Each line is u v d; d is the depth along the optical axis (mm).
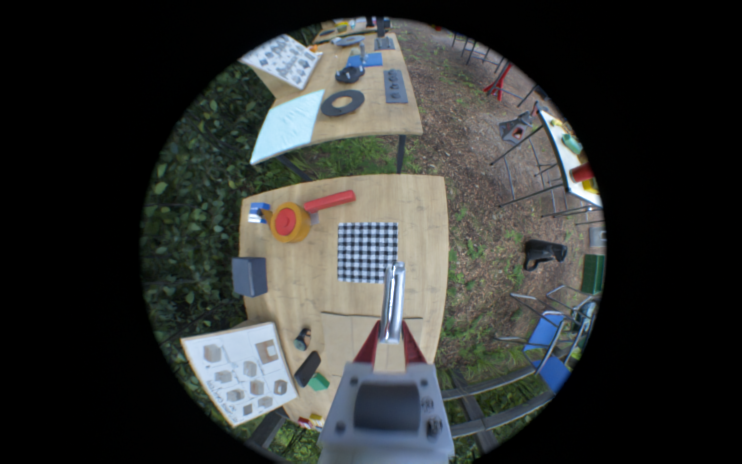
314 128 370
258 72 217
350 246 361
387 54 326
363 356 118
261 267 373
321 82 367
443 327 1061
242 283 328
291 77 302
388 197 348
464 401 631
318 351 382
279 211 327
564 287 837
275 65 228
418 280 344
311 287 377
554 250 613
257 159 400
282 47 200
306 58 308
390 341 159
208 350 194
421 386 67
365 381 69
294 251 381
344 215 362
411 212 343
